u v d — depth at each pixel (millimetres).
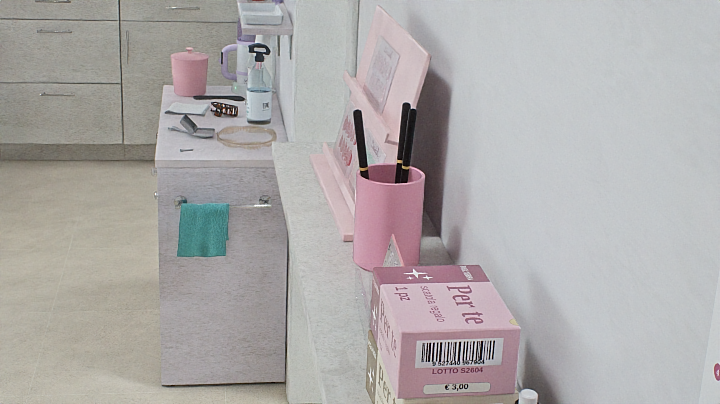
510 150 1009
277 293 3518
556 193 879
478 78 1123
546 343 907
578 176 827
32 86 5487
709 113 614
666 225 671
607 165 768
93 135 5607
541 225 918
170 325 3506
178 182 3355
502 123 1035
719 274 601
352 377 980
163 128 3631
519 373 985
